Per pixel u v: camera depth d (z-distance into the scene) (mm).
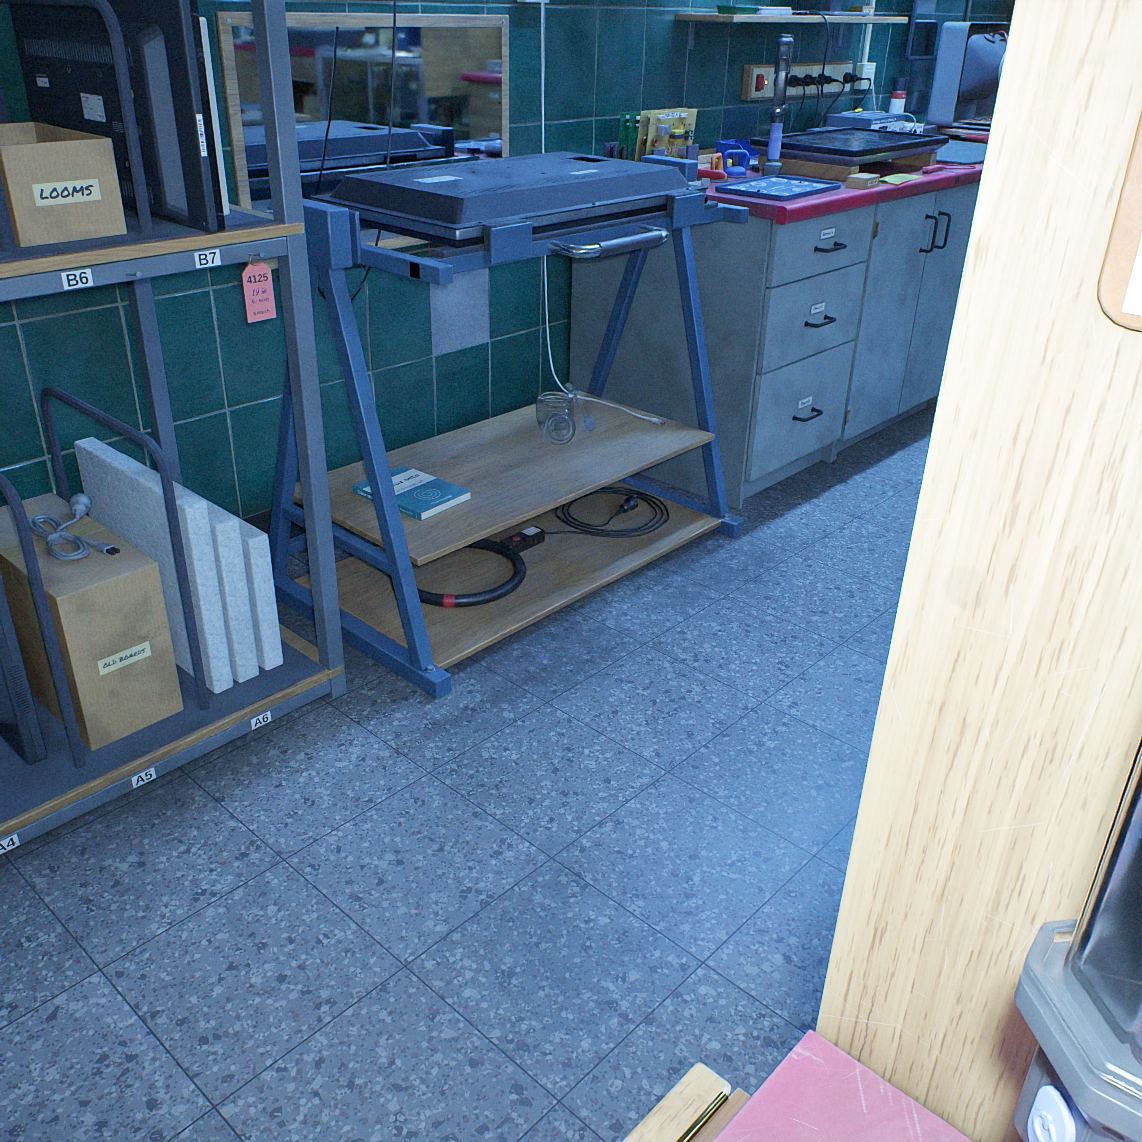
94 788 1731
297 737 1956
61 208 1460
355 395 1926
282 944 1529
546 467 2438
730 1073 1360
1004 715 322
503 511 2223
